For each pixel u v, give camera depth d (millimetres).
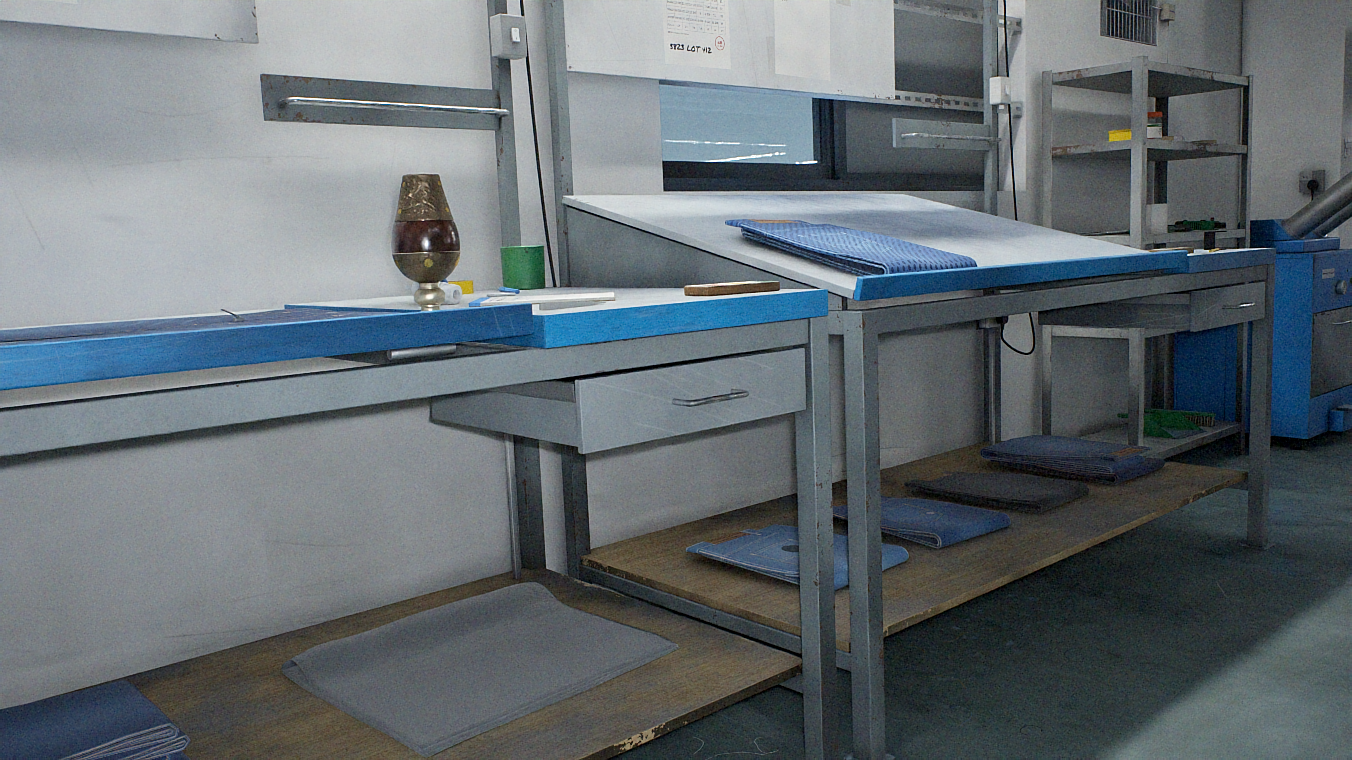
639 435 1408
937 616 2468
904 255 1882
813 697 1696
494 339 1382
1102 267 2192
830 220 2370
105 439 985
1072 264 2106
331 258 2009
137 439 1806
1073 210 3797
